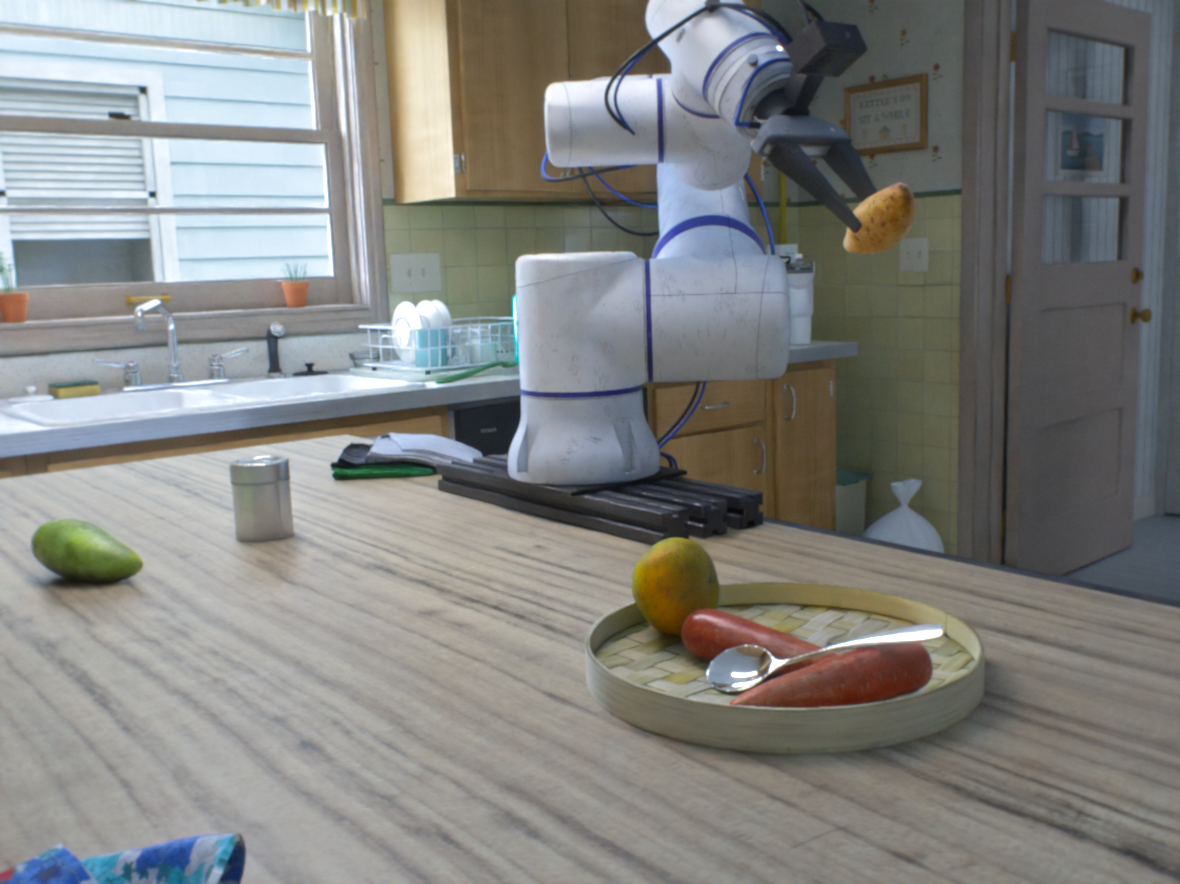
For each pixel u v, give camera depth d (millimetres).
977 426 3831
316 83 3197
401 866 624
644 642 955
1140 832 633
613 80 1302
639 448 1456
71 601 1161
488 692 874
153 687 910
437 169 3063
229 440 2410
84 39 2820
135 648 1007
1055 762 723
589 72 3221
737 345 1418
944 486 3953
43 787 736
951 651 904
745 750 754
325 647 992
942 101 3779
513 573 1210
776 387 3424
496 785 717
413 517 1499
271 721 832
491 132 3041
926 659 806
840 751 748
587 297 1413
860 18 3989
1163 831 633
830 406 3608
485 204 3448
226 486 1765
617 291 1420
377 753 771
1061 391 4095
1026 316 3860
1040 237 3875
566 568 1222
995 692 840
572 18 3168
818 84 1210
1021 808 665
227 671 940
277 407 2432
